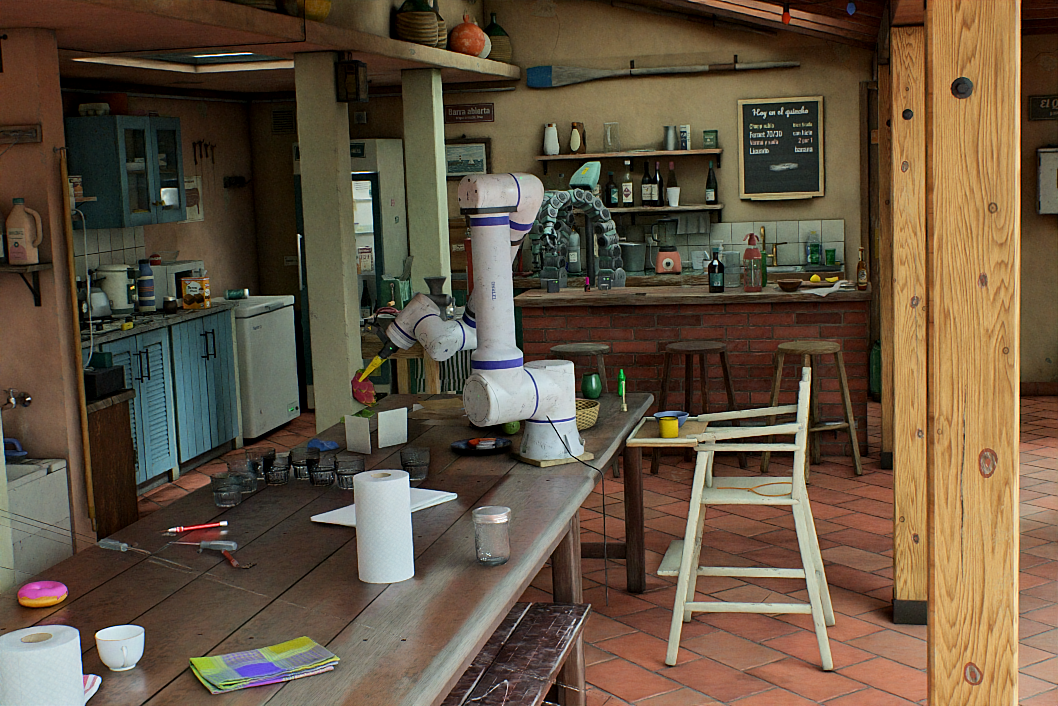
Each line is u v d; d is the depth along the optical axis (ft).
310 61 22.724
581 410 16.576
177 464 27.191
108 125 26.826
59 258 17.712
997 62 8.189
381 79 31.447
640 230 33.659
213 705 8.504
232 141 34.335
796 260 33.026
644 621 17.948
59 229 17.720
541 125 33.860
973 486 8.531
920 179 16.731
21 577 16.894
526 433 15.086
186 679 8.953
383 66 27.074
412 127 28.270
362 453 15.887
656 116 33.290
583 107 33.604
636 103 33.343
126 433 19.358
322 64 22.691
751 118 32.808
